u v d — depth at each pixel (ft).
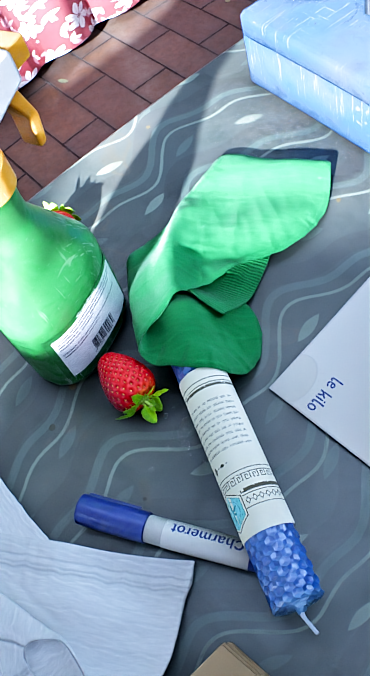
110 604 1.306
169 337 1.464
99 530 1.372
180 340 1.447
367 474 1.358
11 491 1.488
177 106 1.909
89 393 1.559
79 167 1.870
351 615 1.241
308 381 1.463
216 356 1.429
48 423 1.545
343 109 1.646
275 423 1.445
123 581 1.338
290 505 1.362
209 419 1.348
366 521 1.317
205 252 1.603
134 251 1.686
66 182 1.855
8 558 1.395
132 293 1.576
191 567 1.327
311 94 1.707
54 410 1.557
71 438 1.519
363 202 1.648
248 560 1.273
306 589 1.138
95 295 1.442
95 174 1.849
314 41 1.586
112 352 1.514
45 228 1.261
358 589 1.261
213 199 1.698
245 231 1.610
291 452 1.411
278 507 1.231
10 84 1.054
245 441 1.310
